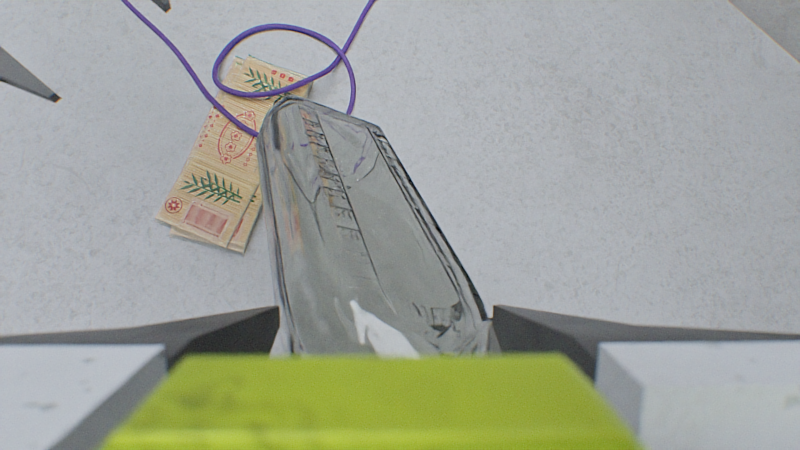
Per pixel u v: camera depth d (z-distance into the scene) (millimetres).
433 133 421
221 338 80
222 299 370
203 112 406
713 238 420
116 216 378
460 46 445
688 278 409
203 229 360
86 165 386
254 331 100
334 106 418
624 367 54
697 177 434
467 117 427
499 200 411
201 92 410
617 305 397
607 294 399
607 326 78
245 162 376
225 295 370
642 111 446
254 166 376
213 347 76
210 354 75
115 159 389
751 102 460
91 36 414
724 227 424
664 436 50
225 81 415
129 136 395
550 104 438
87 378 51
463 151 419
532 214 410
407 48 439
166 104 405
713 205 428
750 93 462
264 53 425
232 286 373
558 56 452
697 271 411
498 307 116
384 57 435
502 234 403
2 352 58
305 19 437
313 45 431
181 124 402
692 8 481
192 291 369
